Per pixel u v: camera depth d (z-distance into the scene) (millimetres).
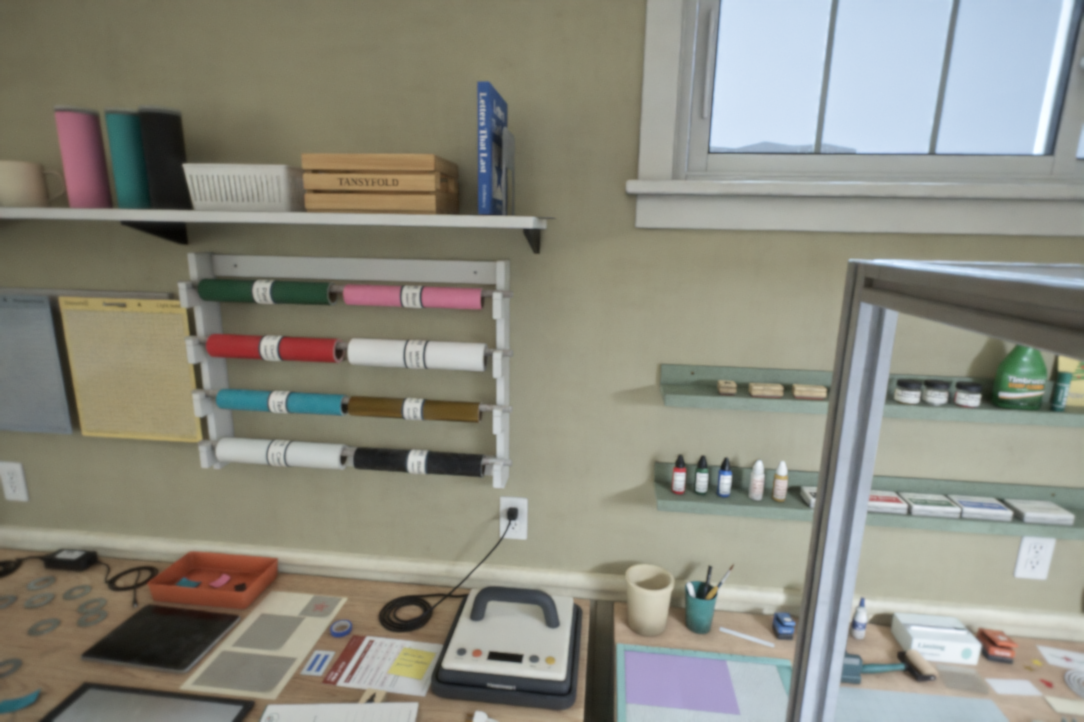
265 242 1320
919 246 1168
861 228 1159
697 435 1309
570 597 1304
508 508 1389
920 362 1219
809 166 1199
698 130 1207
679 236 1216
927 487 1264
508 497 1392
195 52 1242
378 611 1338
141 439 1476
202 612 1309
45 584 1407
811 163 1197
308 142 1258
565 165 1209
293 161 1271
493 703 1085
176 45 1243
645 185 1158
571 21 1146
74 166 1172
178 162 1172
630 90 1162
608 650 1462
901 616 1281
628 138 1183
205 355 1326
